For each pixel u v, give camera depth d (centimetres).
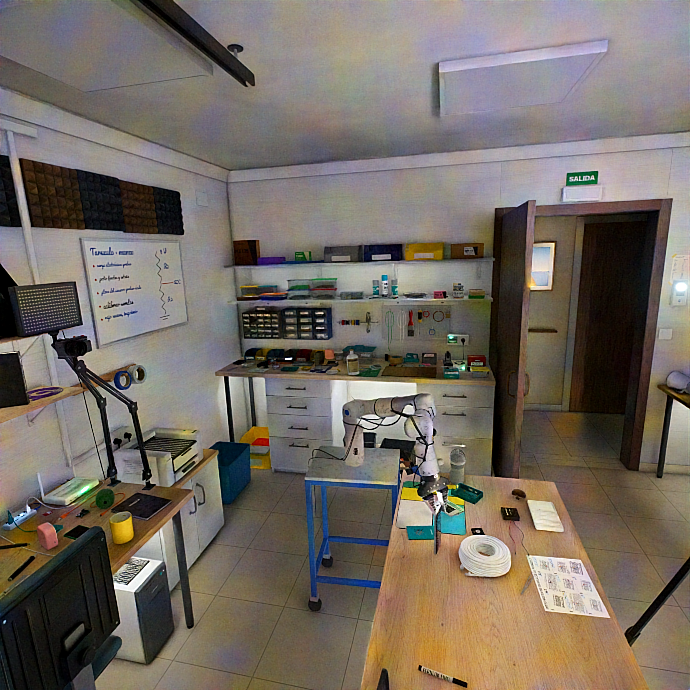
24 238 199.8
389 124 253.8
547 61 165.8
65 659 128.2
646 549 264.1
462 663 115.4
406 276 364.3
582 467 363.7
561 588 139.3
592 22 145.0
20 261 198.1
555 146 314.0
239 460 337.0
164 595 209.1
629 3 134.2
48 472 214.2
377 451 234.3
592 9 136.9
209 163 337.9
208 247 354.7
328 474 211.8
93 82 170.6
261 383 418.2
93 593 140.9
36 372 206.9
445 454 331.1
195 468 254.6
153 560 210.6
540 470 361.2
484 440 321.7
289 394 350.6
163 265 297.2
